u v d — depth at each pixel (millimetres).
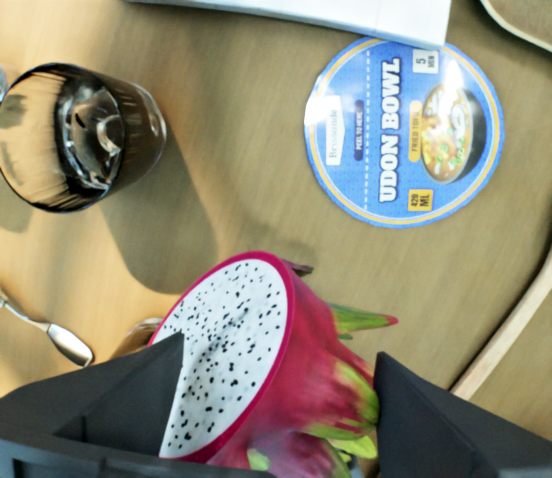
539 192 289
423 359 331
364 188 286
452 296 314
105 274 305
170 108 269
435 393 99
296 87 266
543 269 297
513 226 297
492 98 258
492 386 343
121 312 315
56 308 313
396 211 292
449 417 84
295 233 297
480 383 328
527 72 261
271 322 127
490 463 64
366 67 261
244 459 107
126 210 290
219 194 287
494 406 351
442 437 82
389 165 282
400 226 296
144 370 99
